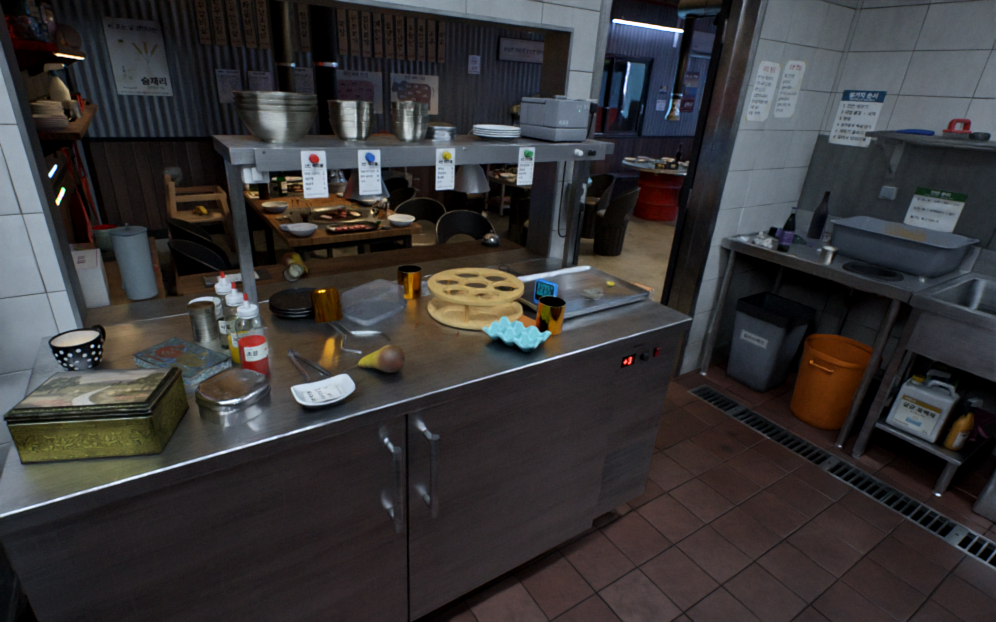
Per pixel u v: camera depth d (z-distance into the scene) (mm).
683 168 6754
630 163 6918
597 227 5325
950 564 1948
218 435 1016
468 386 1250
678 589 1786
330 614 1298
